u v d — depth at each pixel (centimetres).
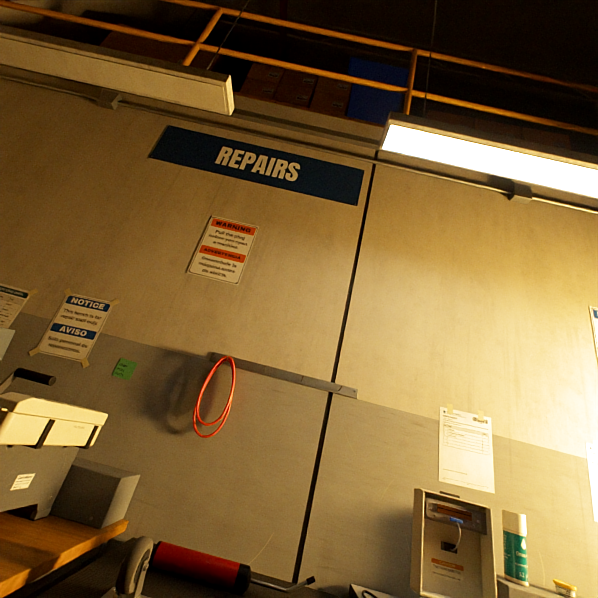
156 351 134.6
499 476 123.3
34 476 84.3
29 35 112.8
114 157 176.9
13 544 72.7
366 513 115.5
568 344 148.0
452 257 163.8
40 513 89.7
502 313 152.4
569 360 144.8
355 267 159.1
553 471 125.2
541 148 105.6
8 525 81.5
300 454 122.0
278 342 139.5
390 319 147.4
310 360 137.2
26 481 81.9
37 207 160.2
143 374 130.4
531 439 129.6
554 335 149.4
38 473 85.5
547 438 130.2
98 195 165.6
